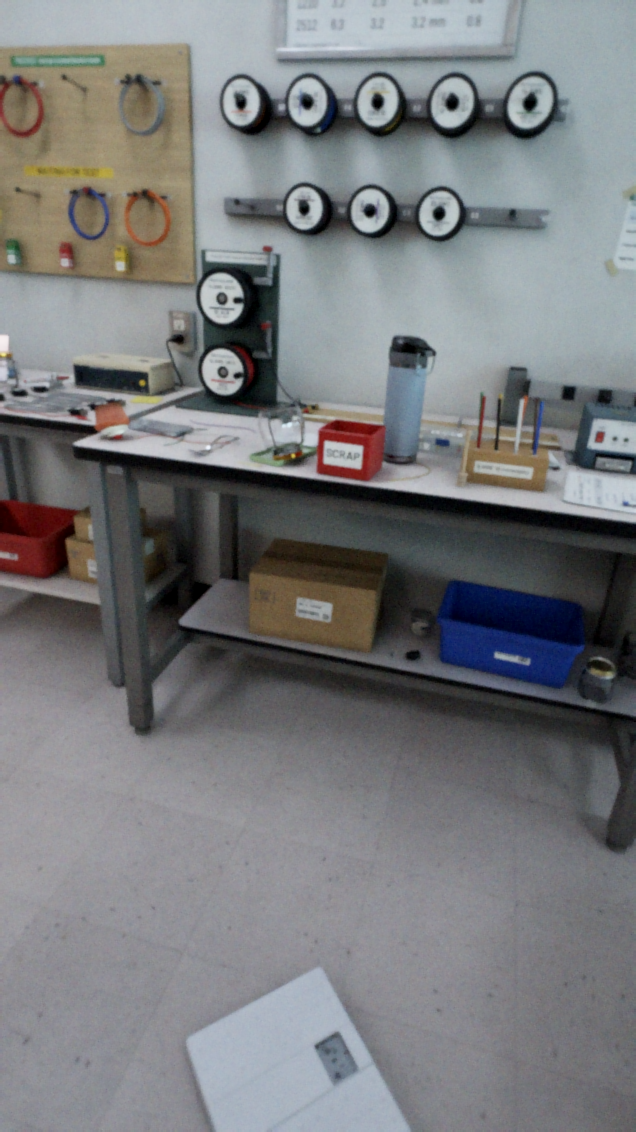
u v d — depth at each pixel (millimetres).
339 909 1288
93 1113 961
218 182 1780
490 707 1920
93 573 2015
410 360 1258
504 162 1585
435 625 1953
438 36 1518
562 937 1260
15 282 2063
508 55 1491
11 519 2264
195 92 1707
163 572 2134
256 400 1828
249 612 1823
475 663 1730
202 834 1437
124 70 1716
